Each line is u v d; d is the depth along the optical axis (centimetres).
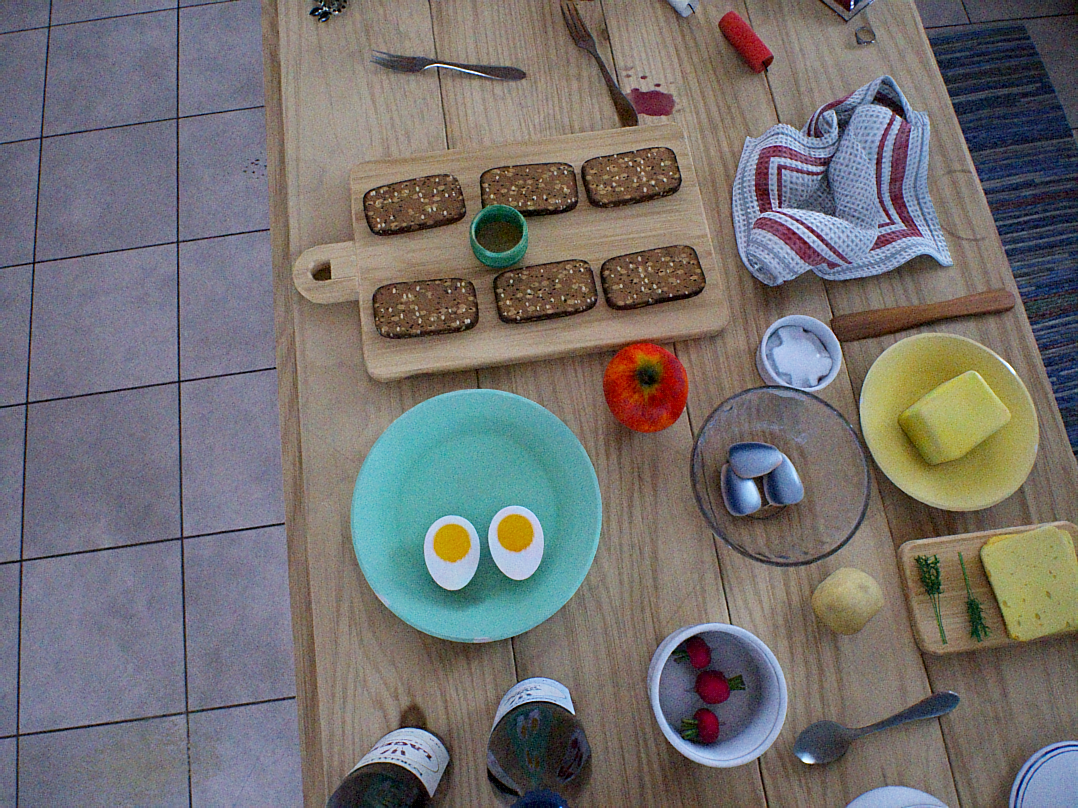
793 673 51.0
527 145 60.4
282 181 64.4
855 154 56.8
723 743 48.5
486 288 57.0
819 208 60.3
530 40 65.3
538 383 56.7
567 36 65.5
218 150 146.3
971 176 61.8
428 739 46.7
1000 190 144.0
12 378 133.2
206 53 152.7
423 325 55.2
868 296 58.8
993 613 51.0
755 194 59.8
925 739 49.8
